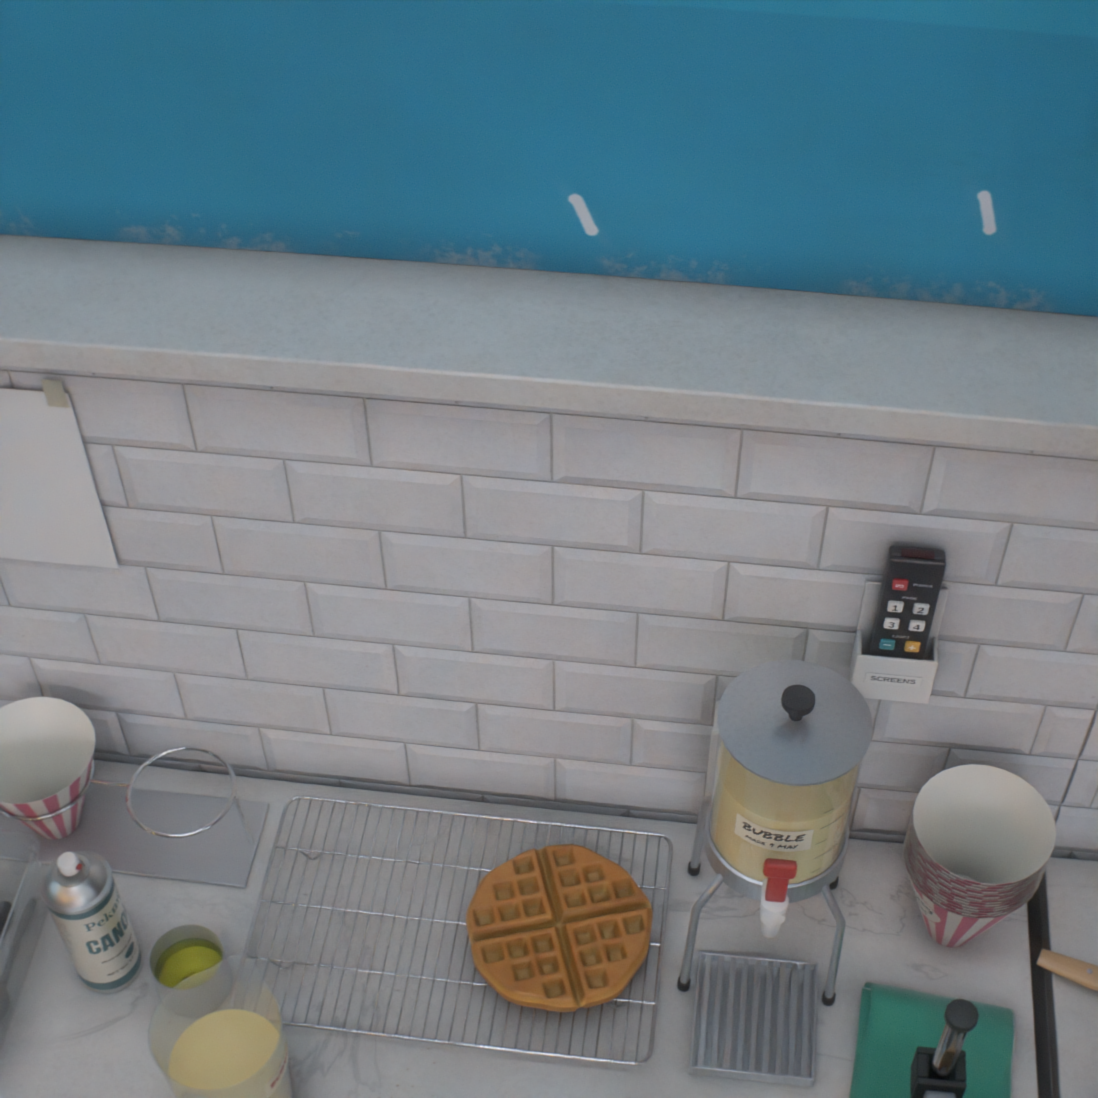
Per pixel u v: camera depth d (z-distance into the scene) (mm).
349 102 1288
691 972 1610
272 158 1335
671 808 1725
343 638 1591
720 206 1319
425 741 1693
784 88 1234
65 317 1347
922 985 1599
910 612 1425
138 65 1285
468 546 1473
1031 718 1552
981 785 1565
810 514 1394
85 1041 1554
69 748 1700
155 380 1376
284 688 1659
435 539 1474
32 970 1605
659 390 1287
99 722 1740
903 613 1427
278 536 1493
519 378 1296
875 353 1317
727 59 1223
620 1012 1581
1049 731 1563
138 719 1729
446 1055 1549
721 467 1366
